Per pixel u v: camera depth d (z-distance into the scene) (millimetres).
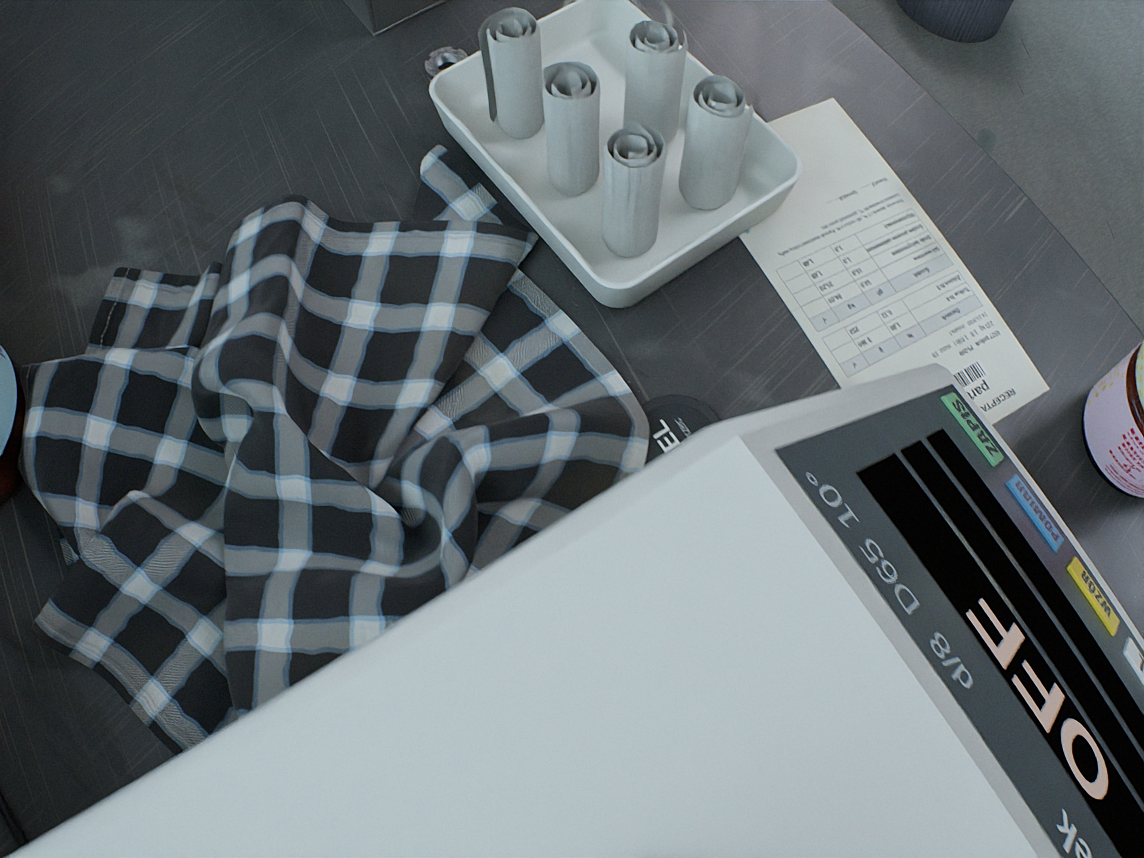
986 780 204
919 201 495
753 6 548
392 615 375
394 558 413
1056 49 1697
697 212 487
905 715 210
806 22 543
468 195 488
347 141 513
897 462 284
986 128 1612
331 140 514
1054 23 1727
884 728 209
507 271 467
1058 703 251
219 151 515
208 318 457
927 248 483
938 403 345
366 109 522
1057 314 470
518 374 459
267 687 365
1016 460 366
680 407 444
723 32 539
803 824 202
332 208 497
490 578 226
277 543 411
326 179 504
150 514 412
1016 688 240
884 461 278
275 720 213
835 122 513
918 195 496
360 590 382
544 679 215
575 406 430
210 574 409
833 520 236
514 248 471
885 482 269
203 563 409
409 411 434
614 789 206
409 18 546
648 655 217
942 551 264
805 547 225
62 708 403
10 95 545
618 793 206
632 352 464
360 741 211
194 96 532
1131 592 415
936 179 500
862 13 1715
